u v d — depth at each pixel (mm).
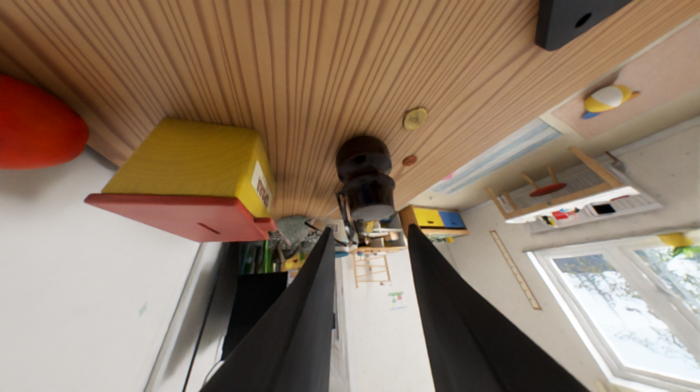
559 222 1754
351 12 83
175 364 324
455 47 100
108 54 88
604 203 1402
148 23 80
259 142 142
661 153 1334
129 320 212
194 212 101
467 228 2722
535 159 1551
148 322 244
